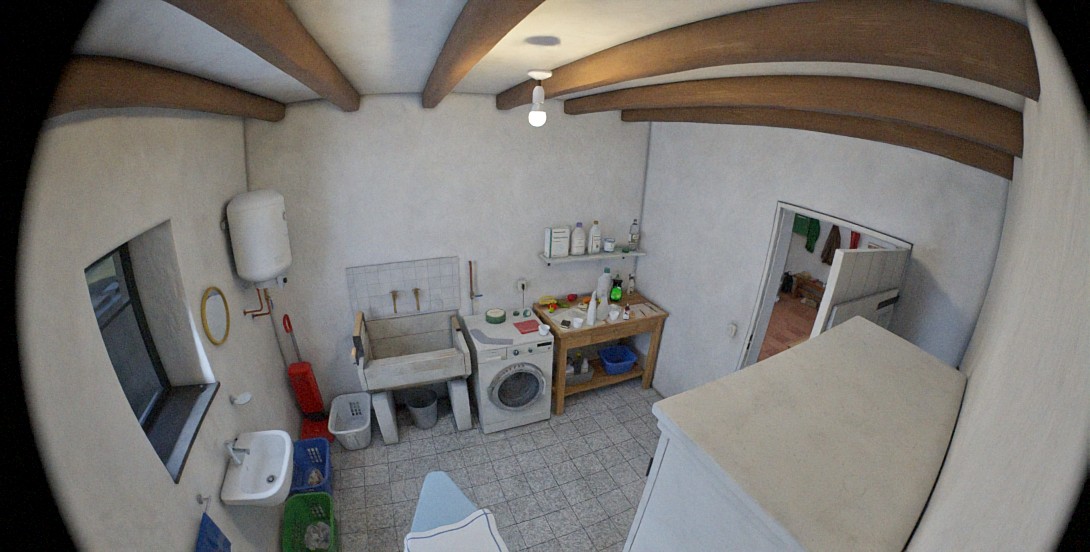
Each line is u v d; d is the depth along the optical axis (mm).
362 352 2241
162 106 566
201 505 838
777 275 2365
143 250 900
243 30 377
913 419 464
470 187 2644
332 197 2206
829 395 560
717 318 2707
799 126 1532
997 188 770
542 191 2911
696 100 1495
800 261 6223
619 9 771
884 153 1343
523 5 543
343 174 2185
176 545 544
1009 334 263
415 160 2386
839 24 431
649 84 1757
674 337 3213
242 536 1067
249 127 1717
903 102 674
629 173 3199
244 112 1218
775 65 982
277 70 1021
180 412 1024
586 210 3155
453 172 2544
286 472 1290
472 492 2284
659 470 582
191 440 923
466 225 2744
